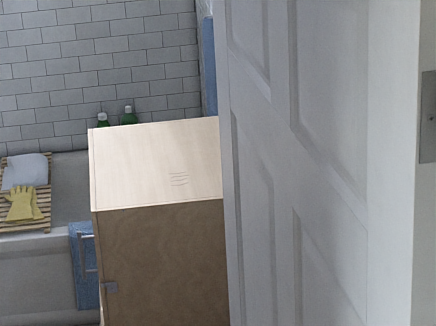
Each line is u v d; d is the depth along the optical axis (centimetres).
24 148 410.2
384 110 86.0
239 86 151.1
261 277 154.3
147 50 395.0
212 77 282.9
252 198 153.4
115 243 217.4
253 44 137.9
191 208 214.7
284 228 132.4
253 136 145.2
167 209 214.5
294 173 122.5
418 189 81.3
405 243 85.0
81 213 408.8
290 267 131.8
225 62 160.3
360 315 104.1
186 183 222.8
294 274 130.1
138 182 225.8
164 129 255.1
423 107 78.2
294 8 114.4
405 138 81.7
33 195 367.4
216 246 218.7
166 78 400.1
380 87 86.3
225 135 169.3
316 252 119.1
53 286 350.4
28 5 385.8
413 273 84.5
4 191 374.9
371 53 87.5
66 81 399.0
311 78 109.6
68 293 351.8
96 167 236.3
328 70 102.5
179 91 402.6
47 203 361.1
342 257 105.6
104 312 224.5
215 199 214.0
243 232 165.2
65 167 405.2
